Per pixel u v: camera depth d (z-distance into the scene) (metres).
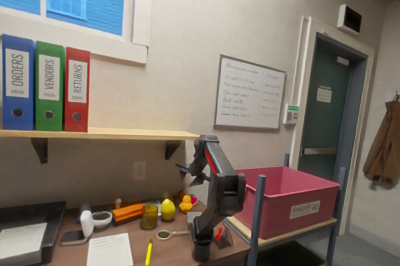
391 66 2.154
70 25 0.986
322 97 2.087
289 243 1.573
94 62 0.974
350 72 2.249
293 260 1.531
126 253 0.728
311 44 1.678
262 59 1.471
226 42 1.309
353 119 2.221
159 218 0.987
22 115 0.691
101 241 0.780
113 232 0.845
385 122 2.060
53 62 0.714
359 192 2.377
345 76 2.238
